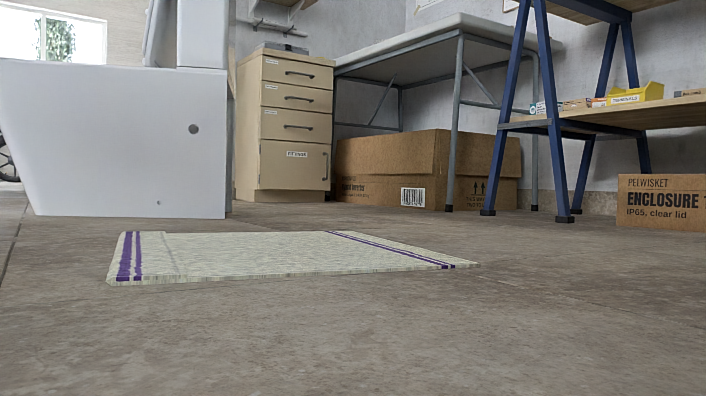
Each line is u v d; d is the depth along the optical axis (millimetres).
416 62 2375
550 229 1221
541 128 1763
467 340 322
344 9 2833
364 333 331
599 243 931
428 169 1962
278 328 337
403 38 2043
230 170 1535
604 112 1384
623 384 257
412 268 579
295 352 290
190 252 644
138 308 378
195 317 358
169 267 510
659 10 1818
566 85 2137
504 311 401
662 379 265
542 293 473
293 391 236
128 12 6556
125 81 1192
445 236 980
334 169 2587
